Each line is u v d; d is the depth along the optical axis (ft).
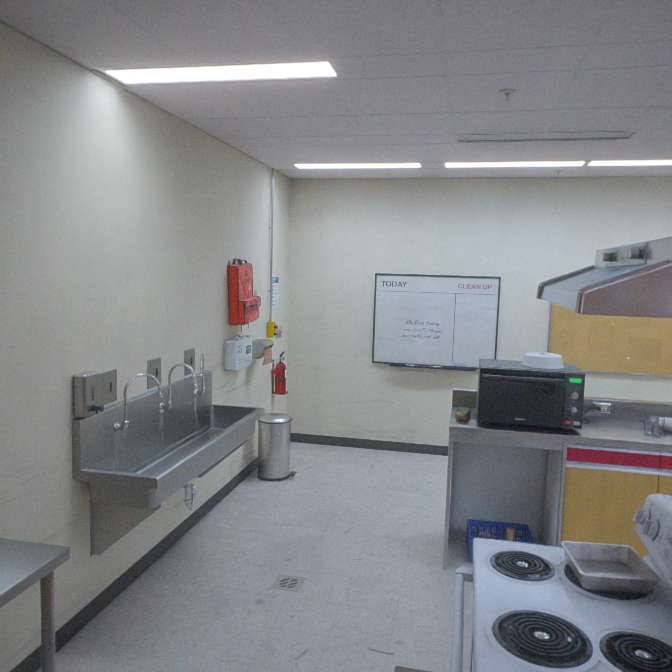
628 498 11.557
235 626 10.264
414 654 9.655
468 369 19.440
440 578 12.058
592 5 6.801
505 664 4.752
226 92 10.516
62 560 6.392
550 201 18.661
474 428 11.960
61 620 9.593
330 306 20.445
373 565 12.503
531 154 15.152
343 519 14.754
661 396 18.565
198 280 13.764
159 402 11.974
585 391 19.009
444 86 9.843
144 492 9.547
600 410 13.097
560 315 18.896
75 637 9.868
